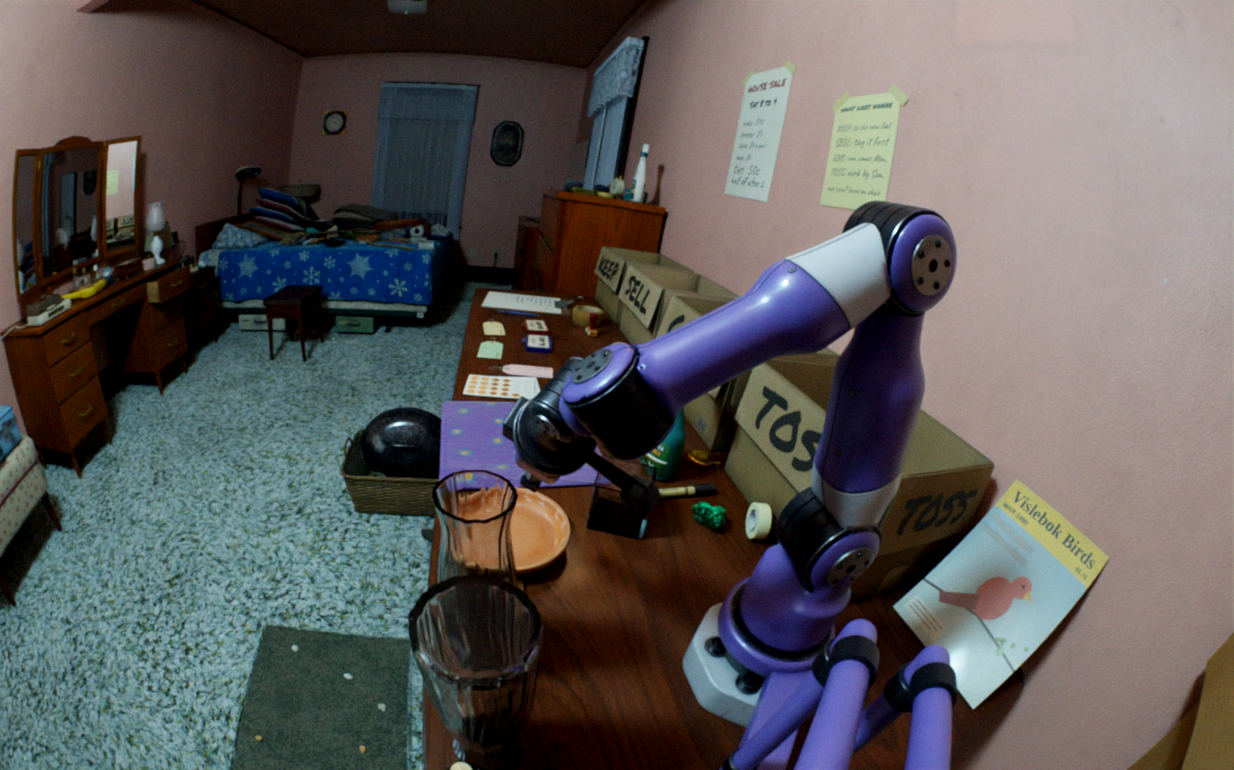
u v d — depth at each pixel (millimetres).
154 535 1004
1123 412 328
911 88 645
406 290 2956
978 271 573
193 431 1588
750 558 605
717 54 1426
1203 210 162
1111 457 342
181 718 551
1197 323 205
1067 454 415
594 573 541
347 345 2816
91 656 482
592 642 445
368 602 1155
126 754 338
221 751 543
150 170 1569
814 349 238
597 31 2972
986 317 564
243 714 668
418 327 3353
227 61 1967
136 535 954
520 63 3970
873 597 546
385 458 1600
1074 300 404
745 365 239
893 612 519
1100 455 360
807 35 922
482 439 766
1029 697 374
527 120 4295
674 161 1845
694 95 1637
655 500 383
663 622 485
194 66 1597
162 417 1591
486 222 4697
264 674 801
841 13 780
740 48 1263
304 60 3230
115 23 632
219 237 2499
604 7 2452
